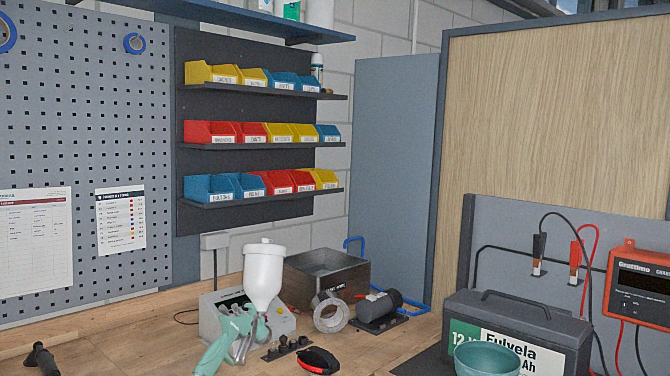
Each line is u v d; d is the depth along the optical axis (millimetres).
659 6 1338
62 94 1299
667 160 1361
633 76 1403
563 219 1351
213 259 1753
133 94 1442
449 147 1844
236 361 1285
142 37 1404
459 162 1819
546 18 1550
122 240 1472
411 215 2029
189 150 1608
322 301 1484
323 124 1979
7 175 1229
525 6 3421
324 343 1437
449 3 2719
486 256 1524
